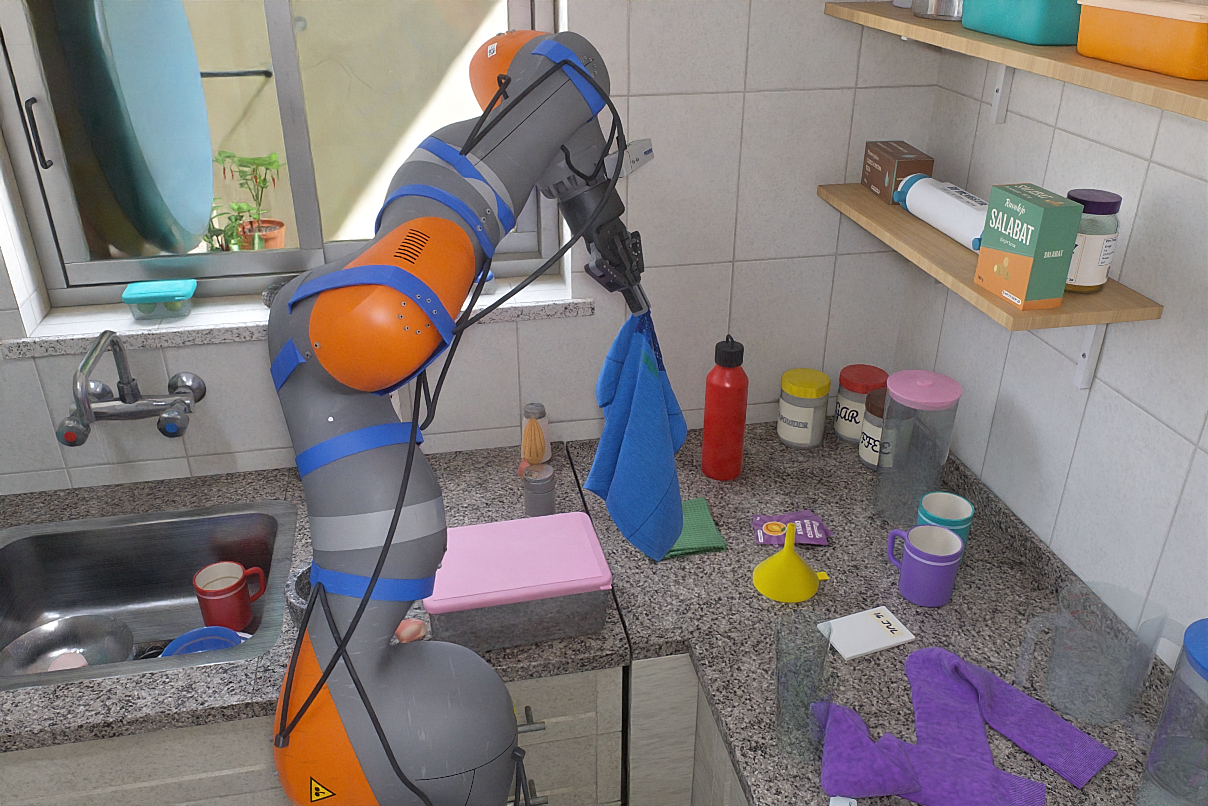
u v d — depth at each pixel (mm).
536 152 1086
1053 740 1209
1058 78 1034
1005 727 1227
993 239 1244
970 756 1187
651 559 1547
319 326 915
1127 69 987
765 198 1736
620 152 967
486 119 1068
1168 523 1250
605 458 1347
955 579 1441
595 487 1360
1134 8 970
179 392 1640
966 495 1690
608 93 1159
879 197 1652
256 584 1717
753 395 1921
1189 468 1207
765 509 1673
